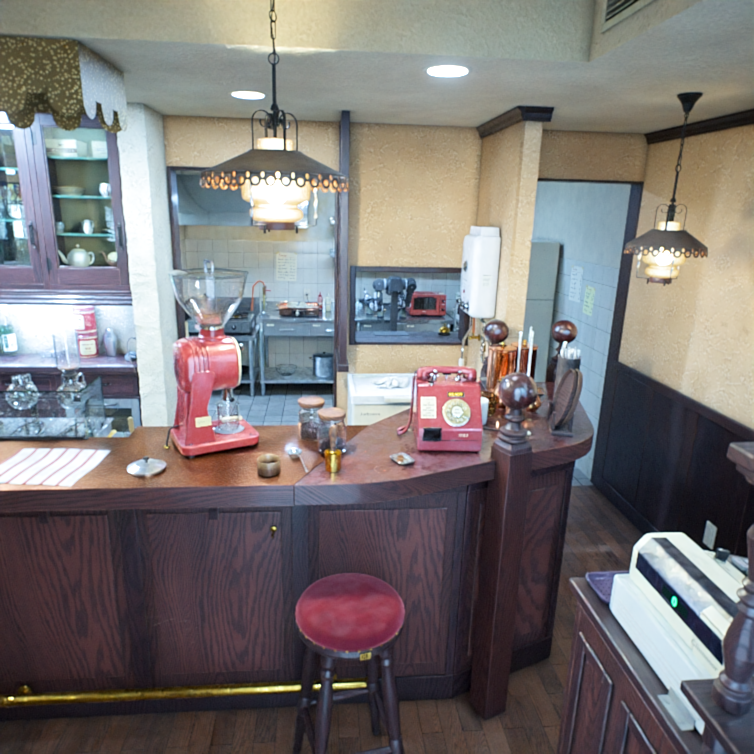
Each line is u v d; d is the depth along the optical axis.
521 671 2.442
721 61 1.836
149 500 1.734
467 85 2.274
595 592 1.284
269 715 2.199
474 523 2.125
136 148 2.912
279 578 2.087
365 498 1.800
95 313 3.472
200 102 2.795
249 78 2.248
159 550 2.016
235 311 6.080
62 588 2.023
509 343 3.009
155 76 2.255
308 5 1.777
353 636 1.632
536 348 2.681
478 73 2.074
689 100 2.309
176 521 1.992
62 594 2.030
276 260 6.108
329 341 6.396
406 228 3.490
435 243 3.529
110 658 2.117
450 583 2.164
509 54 1.863
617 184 3.841
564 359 2.367
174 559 2.030
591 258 4.207
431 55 1.852
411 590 2.149
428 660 2.242
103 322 3.491
